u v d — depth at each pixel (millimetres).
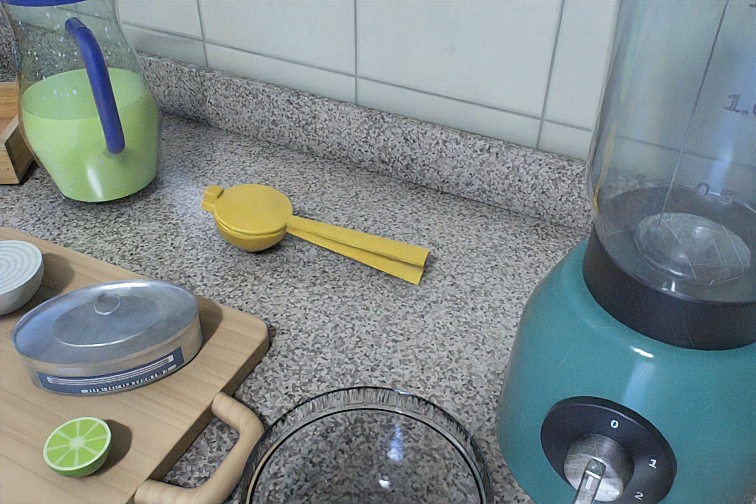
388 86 699
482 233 665
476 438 476
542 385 385
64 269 587
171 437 453
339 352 539
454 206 701
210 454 463
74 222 672
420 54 661
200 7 756
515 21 600
